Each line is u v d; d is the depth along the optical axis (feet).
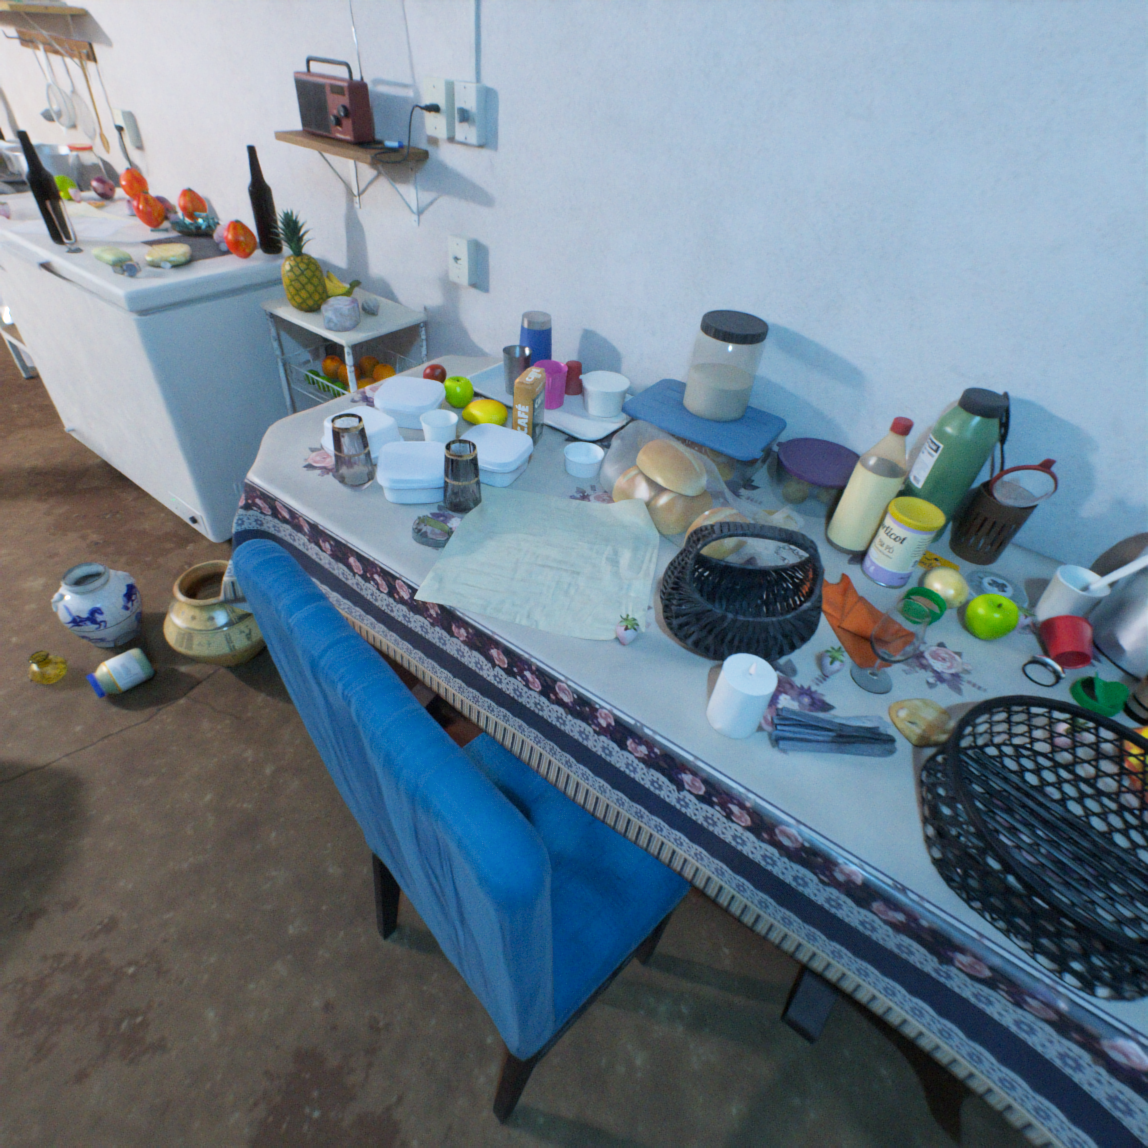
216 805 5.247
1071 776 2.944
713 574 3.436
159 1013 4.166
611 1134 3.877
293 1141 3.750
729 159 4.162
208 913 4.634
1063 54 3.056
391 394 4.808
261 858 4.954
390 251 6.476
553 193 5.051
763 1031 4.336
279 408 7.224
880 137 3.632
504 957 1.792
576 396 5.502
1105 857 2.624
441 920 2.366
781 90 3.808
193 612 5.717
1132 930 2.435
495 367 5.666
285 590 2.067
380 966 4.460
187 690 6.075
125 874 4.793
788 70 3.740
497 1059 4.113
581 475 4.530
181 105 7.388
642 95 4.294
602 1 4.162
